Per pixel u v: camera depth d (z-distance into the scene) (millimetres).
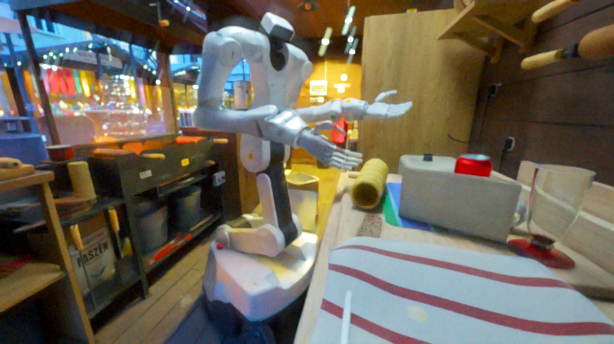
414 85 1119
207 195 2312
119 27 1492
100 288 1230
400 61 1109
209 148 1879
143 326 1197
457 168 496
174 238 1705
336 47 3993
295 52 1018
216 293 1139
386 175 615
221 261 1135
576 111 582
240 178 2203
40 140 2721
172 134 1971
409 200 458
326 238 435
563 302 212
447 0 1542
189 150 1655
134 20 1550
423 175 432
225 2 2686
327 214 2469
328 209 2592
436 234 416
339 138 4227
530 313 210
